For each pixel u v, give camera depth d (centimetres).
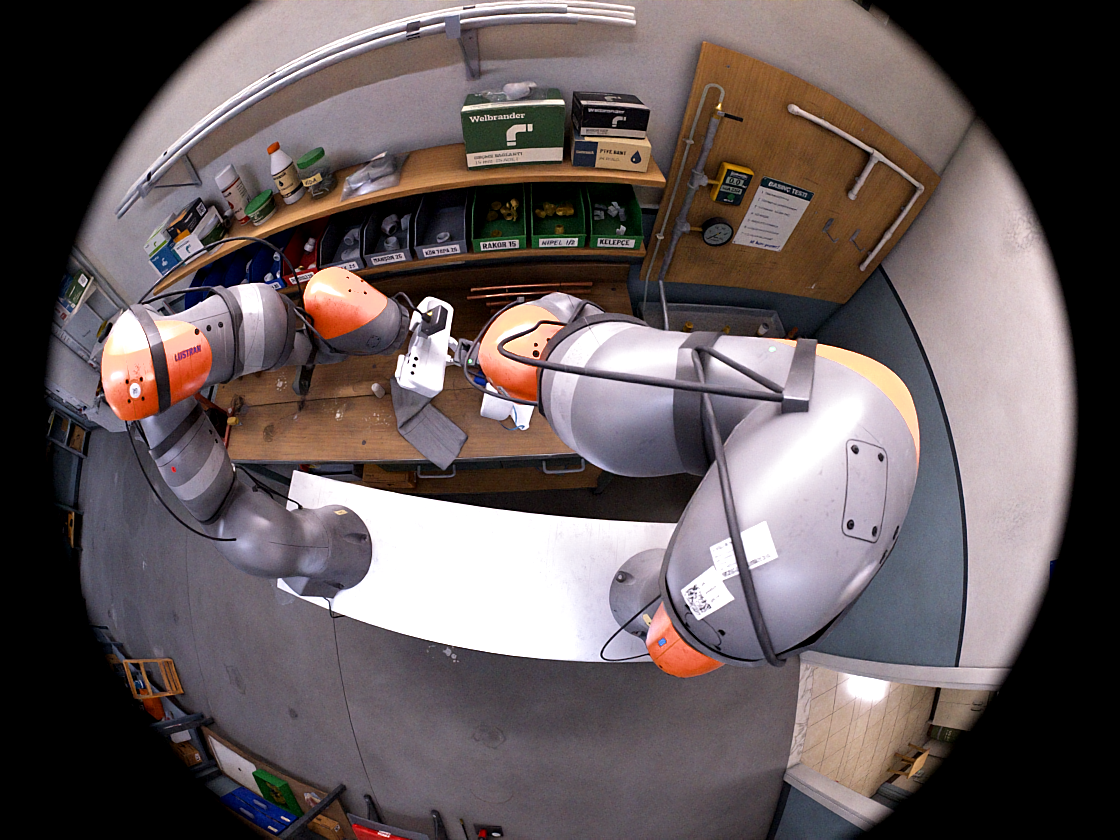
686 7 33.0
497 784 118.8
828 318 145.2
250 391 102.7
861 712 122.2
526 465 117.7
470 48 44.4
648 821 104.9
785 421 16.1
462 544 86.3
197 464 31.6
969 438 62.9
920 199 60.2
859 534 11.5
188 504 31.7
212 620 132.2
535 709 141.5
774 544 12.9
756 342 23.7
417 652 149.6
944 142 33.8
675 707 141.9
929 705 101.9
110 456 157.0
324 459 95.7
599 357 28.7
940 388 78.3
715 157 71.5
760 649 13.2
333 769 105.5
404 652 148.9
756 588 12.9
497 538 87.4
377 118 56.9
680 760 126.5
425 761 121.4
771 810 94.6
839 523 11.9
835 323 140.8
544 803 113.7
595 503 184.2
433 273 111.3
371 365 107.9
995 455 48.7
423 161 65.8
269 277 78.0
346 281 50.1
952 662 42.2
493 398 63.6
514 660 152.0
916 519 88.7
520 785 119.4
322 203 61.0
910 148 45.9
